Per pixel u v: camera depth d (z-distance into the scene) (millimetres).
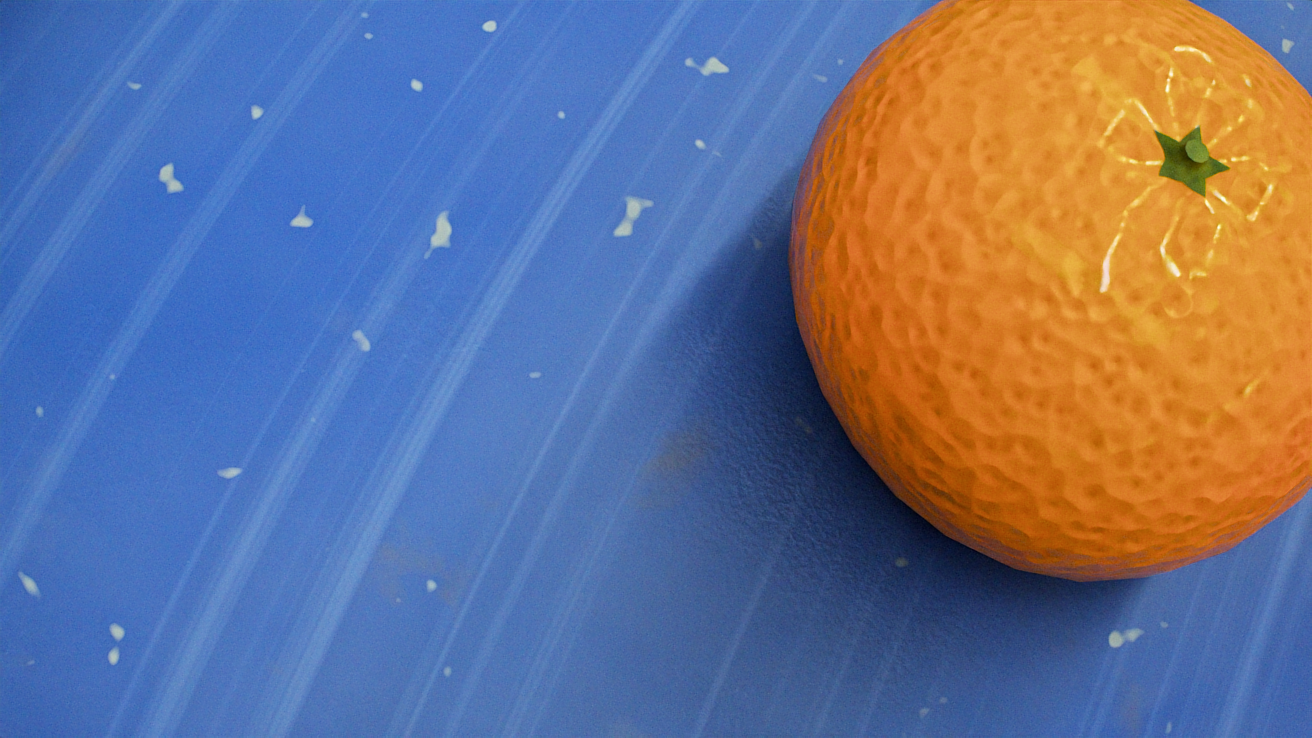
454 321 175
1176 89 132
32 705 152
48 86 180
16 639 154
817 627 166
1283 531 178
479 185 182
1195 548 137
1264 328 126
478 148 184
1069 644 169
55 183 175
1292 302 128
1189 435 127
